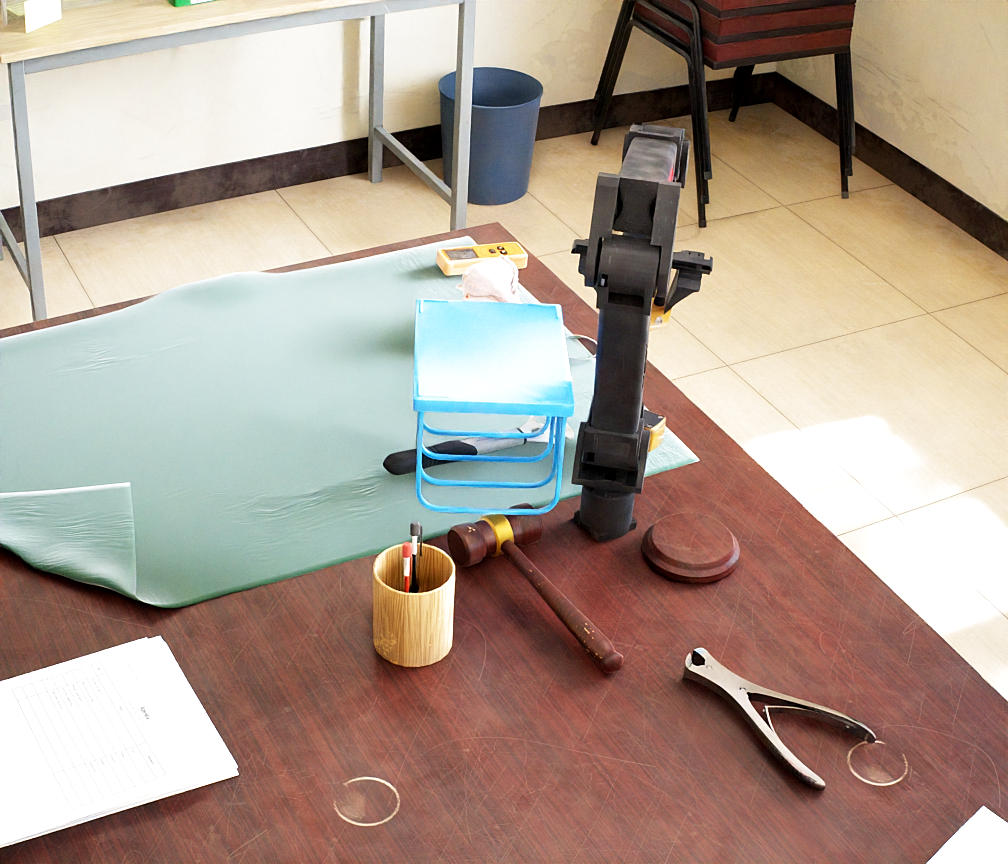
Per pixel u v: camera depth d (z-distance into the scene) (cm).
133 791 150.1
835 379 359.5
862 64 445.1
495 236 247.6
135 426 202.2
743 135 465.1
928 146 429.3
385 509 191.1
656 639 174.8
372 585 179.9
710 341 369.8
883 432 343.3
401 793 154.7
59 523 185.1
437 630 167.7
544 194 426.3
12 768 151.4
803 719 165.5
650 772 158.6
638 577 183.3
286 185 422.8
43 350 215.5
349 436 202.7
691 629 176.4
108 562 179.6
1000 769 160.0
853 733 163.4
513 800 154.7
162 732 156.8
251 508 189.9
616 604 179.3
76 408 204.8
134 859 145.5
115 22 320.0
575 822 152.7
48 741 154.8
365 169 431.9
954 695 169.1
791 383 357.2
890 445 339.4
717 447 204.9
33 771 151.4
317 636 172.5
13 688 160.3
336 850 148.3
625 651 173.0
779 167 448.6
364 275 235.7
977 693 169.4
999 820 152.8
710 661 169.4
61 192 392.7
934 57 417.5
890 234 419.3
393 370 215.5
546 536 188.6
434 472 197.5
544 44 438.0
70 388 208.4
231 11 326.3
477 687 167.5
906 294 393.3
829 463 332.9
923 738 163.6
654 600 180.1
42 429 200.6
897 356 369.1
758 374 359.5
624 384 176.6
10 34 314.1
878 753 161.7
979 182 414.7
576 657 171.9
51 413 203.6
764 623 177.7
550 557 185.5
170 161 403.1
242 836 148.9
